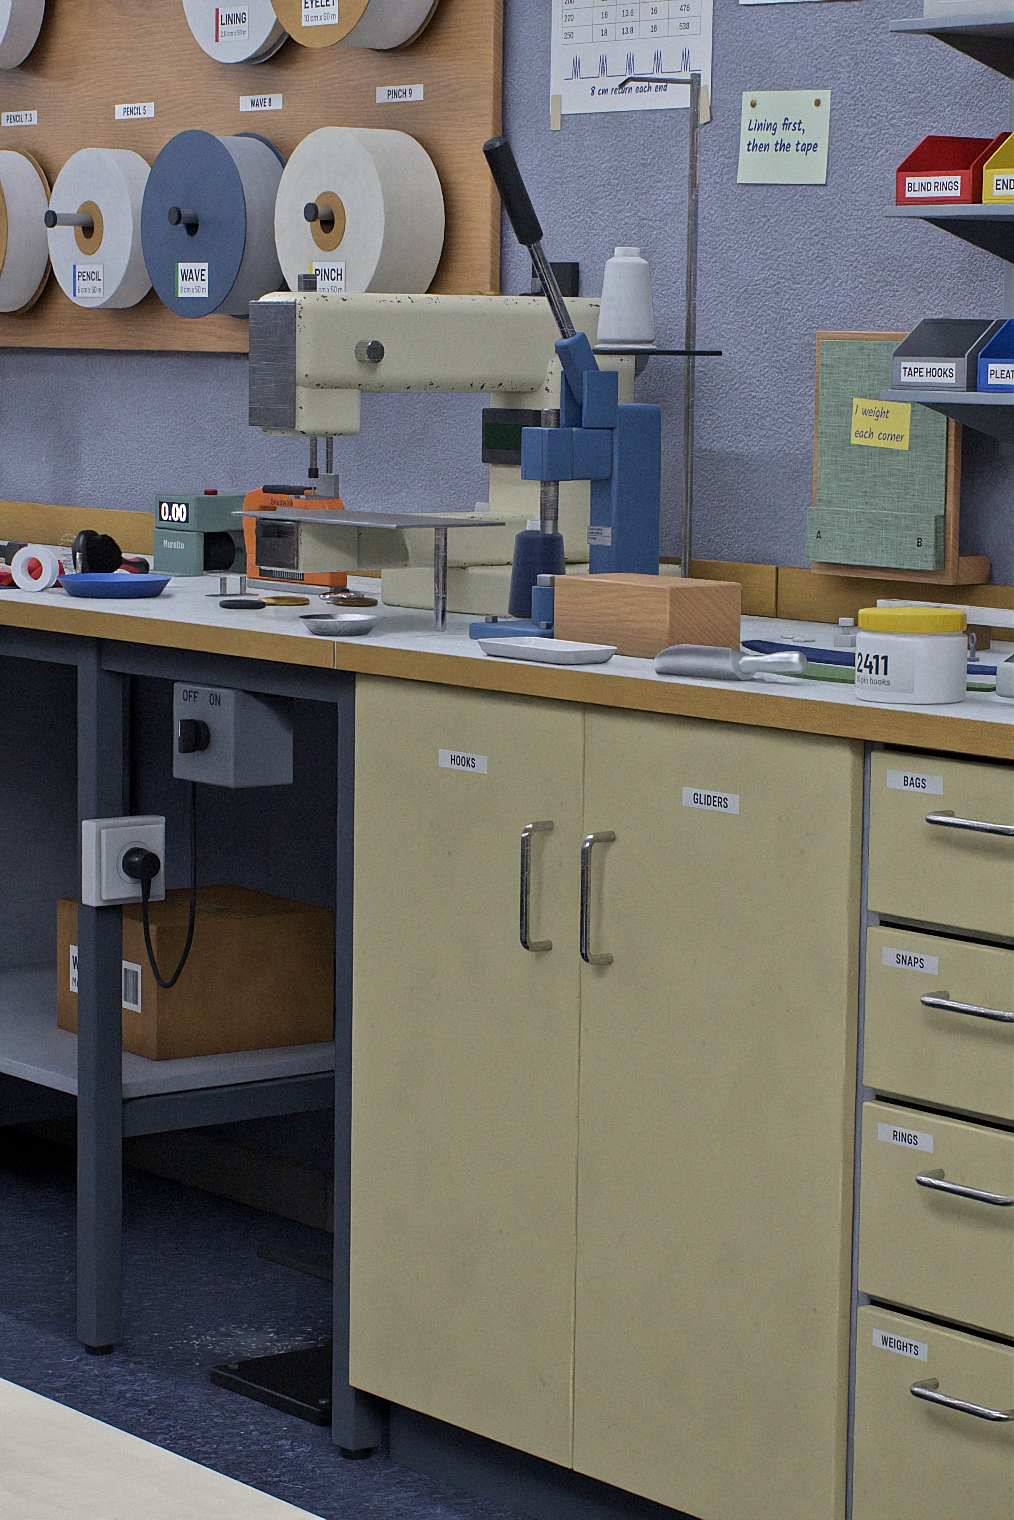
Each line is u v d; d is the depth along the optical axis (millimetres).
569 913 3731
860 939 3438
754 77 4370
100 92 5393
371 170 4719
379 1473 4078
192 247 5040
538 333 4360
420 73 4811
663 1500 3674
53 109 5493
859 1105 3453
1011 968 3265
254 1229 5169
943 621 3367
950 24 3845
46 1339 4596
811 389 4328
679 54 4467
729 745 3531
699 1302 3614
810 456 4336
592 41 4589
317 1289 4852
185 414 5329
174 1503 1290
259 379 4212
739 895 3534
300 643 4022
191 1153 5413
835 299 4288
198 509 4933
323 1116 5172
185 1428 4234
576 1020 3734
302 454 5114
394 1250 3995
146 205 5119
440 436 4874
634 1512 3805
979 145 3996
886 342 4122
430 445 4892
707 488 4478
